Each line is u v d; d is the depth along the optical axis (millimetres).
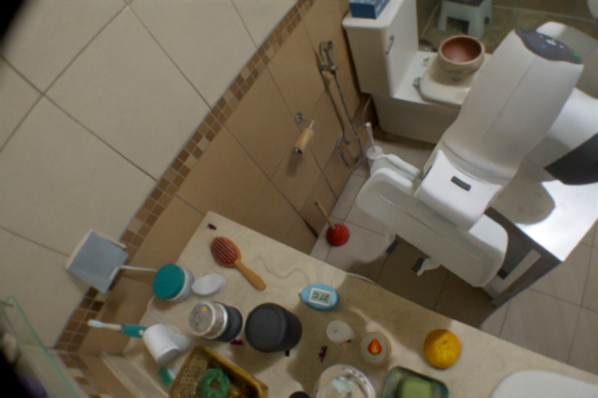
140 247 795
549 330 1242
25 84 474
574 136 300
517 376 537
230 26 833
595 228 1371
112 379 682
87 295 693
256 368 702
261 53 968
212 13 771
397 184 388
